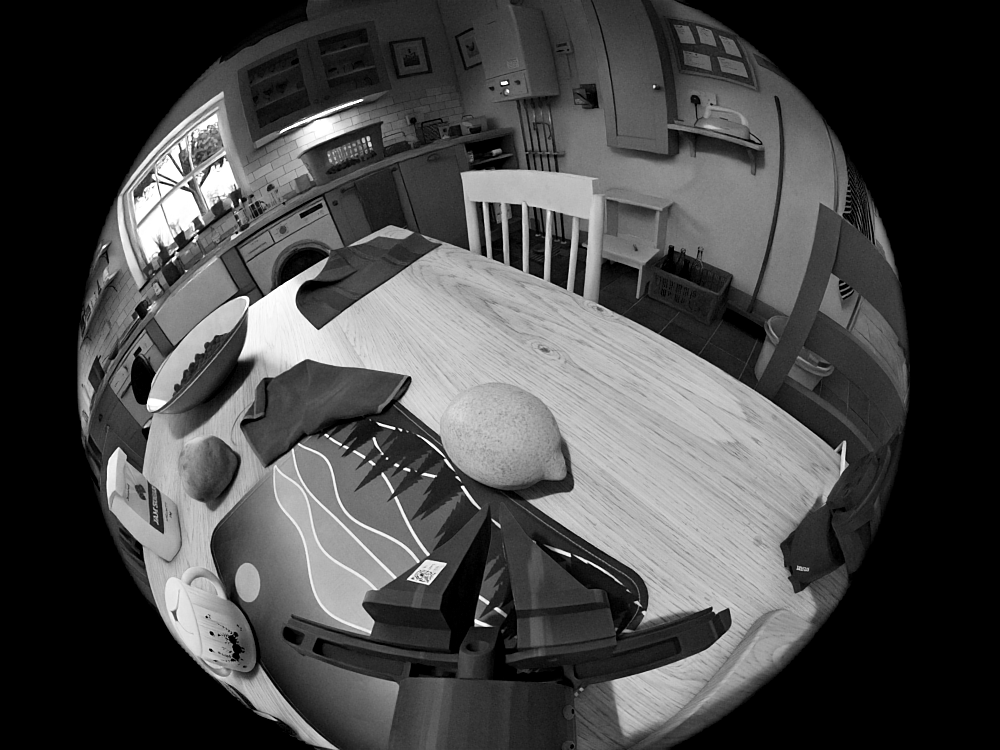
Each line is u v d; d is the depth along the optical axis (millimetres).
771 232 925
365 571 193
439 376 330
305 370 381
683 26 484
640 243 1671
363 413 296
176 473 291
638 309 1529
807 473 163
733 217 1144
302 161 1459
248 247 1309
